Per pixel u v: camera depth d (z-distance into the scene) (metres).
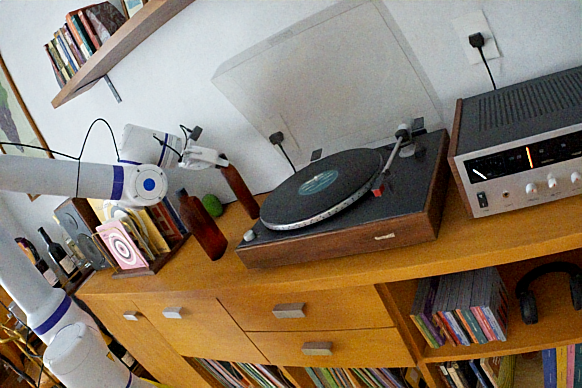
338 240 0.753
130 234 1.279
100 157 1.679
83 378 0.732
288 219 0.824
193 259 1.174
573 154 0.529
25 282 0.837
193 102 1.298
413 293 0.871
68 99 1.338
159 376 1.617
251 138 1.286
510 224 0.621
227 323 1.048
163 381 1.638
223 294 0.948
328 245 0.770
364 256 0.771
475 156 0.610
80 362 0.733
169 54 1.227
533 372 0.949
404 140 0.859
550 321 0.726
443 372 0.899
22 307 0.841
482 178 0.623
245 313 0.981
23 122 1.828
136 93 1.378
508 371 0.947
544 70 0.814
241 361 1.155
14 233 2.641
